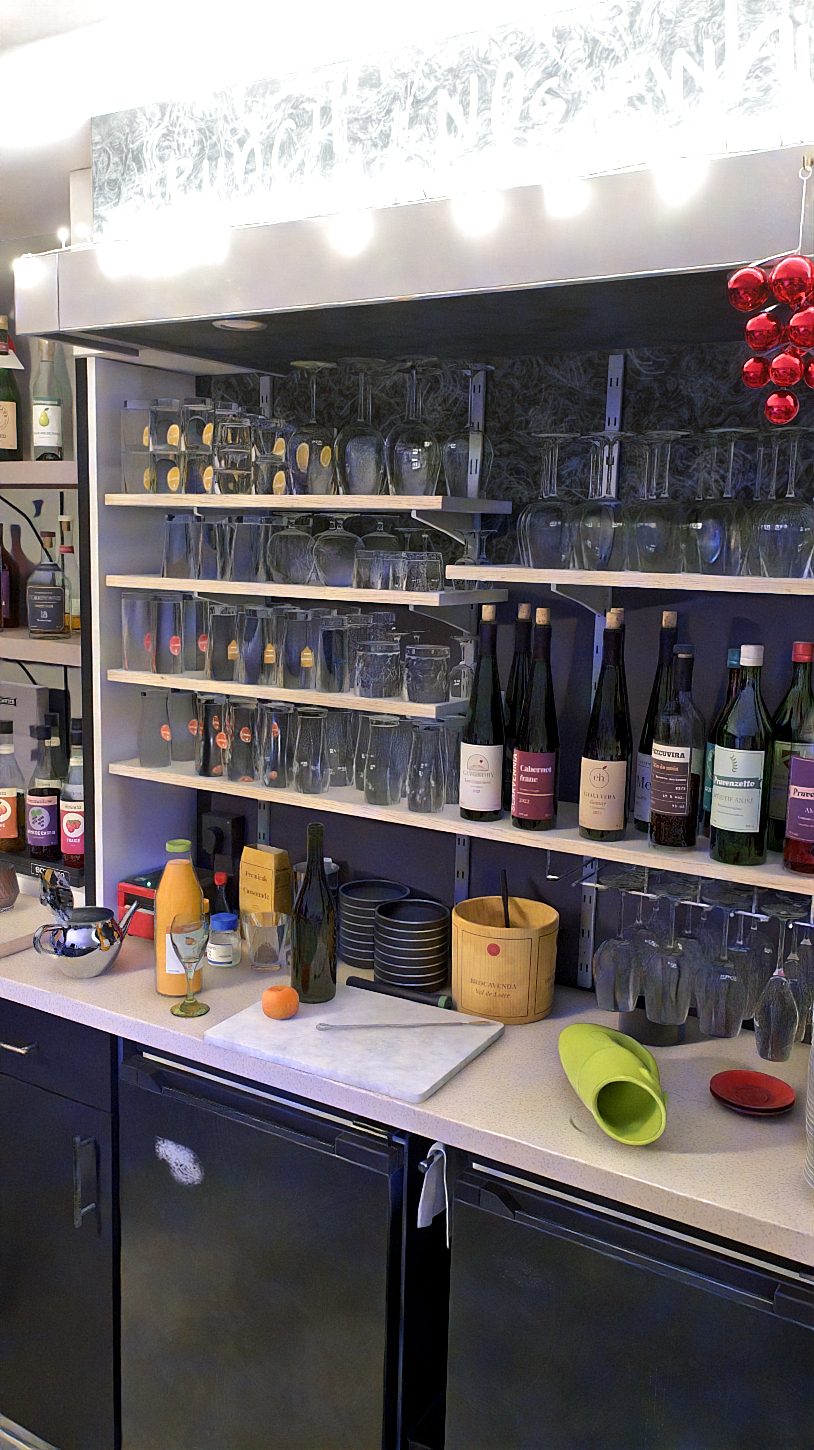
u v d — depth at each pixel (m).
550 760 1.876
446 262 1.501
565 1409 1.650
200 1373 2.029
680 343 1.911
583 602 1.951
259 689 2.132
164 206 1.823
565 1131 1.641
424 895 2.312
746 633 1.921
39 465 2.396
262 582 2.150
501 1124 1.655
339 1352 1.857
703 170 1.322
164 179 1.817
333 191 1.662
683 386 1.927
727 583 1.665
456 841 2.246
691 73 1.389
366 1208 1.795
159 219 1.832
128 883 2.372
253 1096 1.935
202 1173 1.970
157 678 2.260
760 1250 1.518
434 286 1.514
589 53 1.449
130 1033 1.990
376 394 2.234
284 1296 1.905
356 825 2.378
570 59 1.462
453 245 1.493
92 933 2.129
